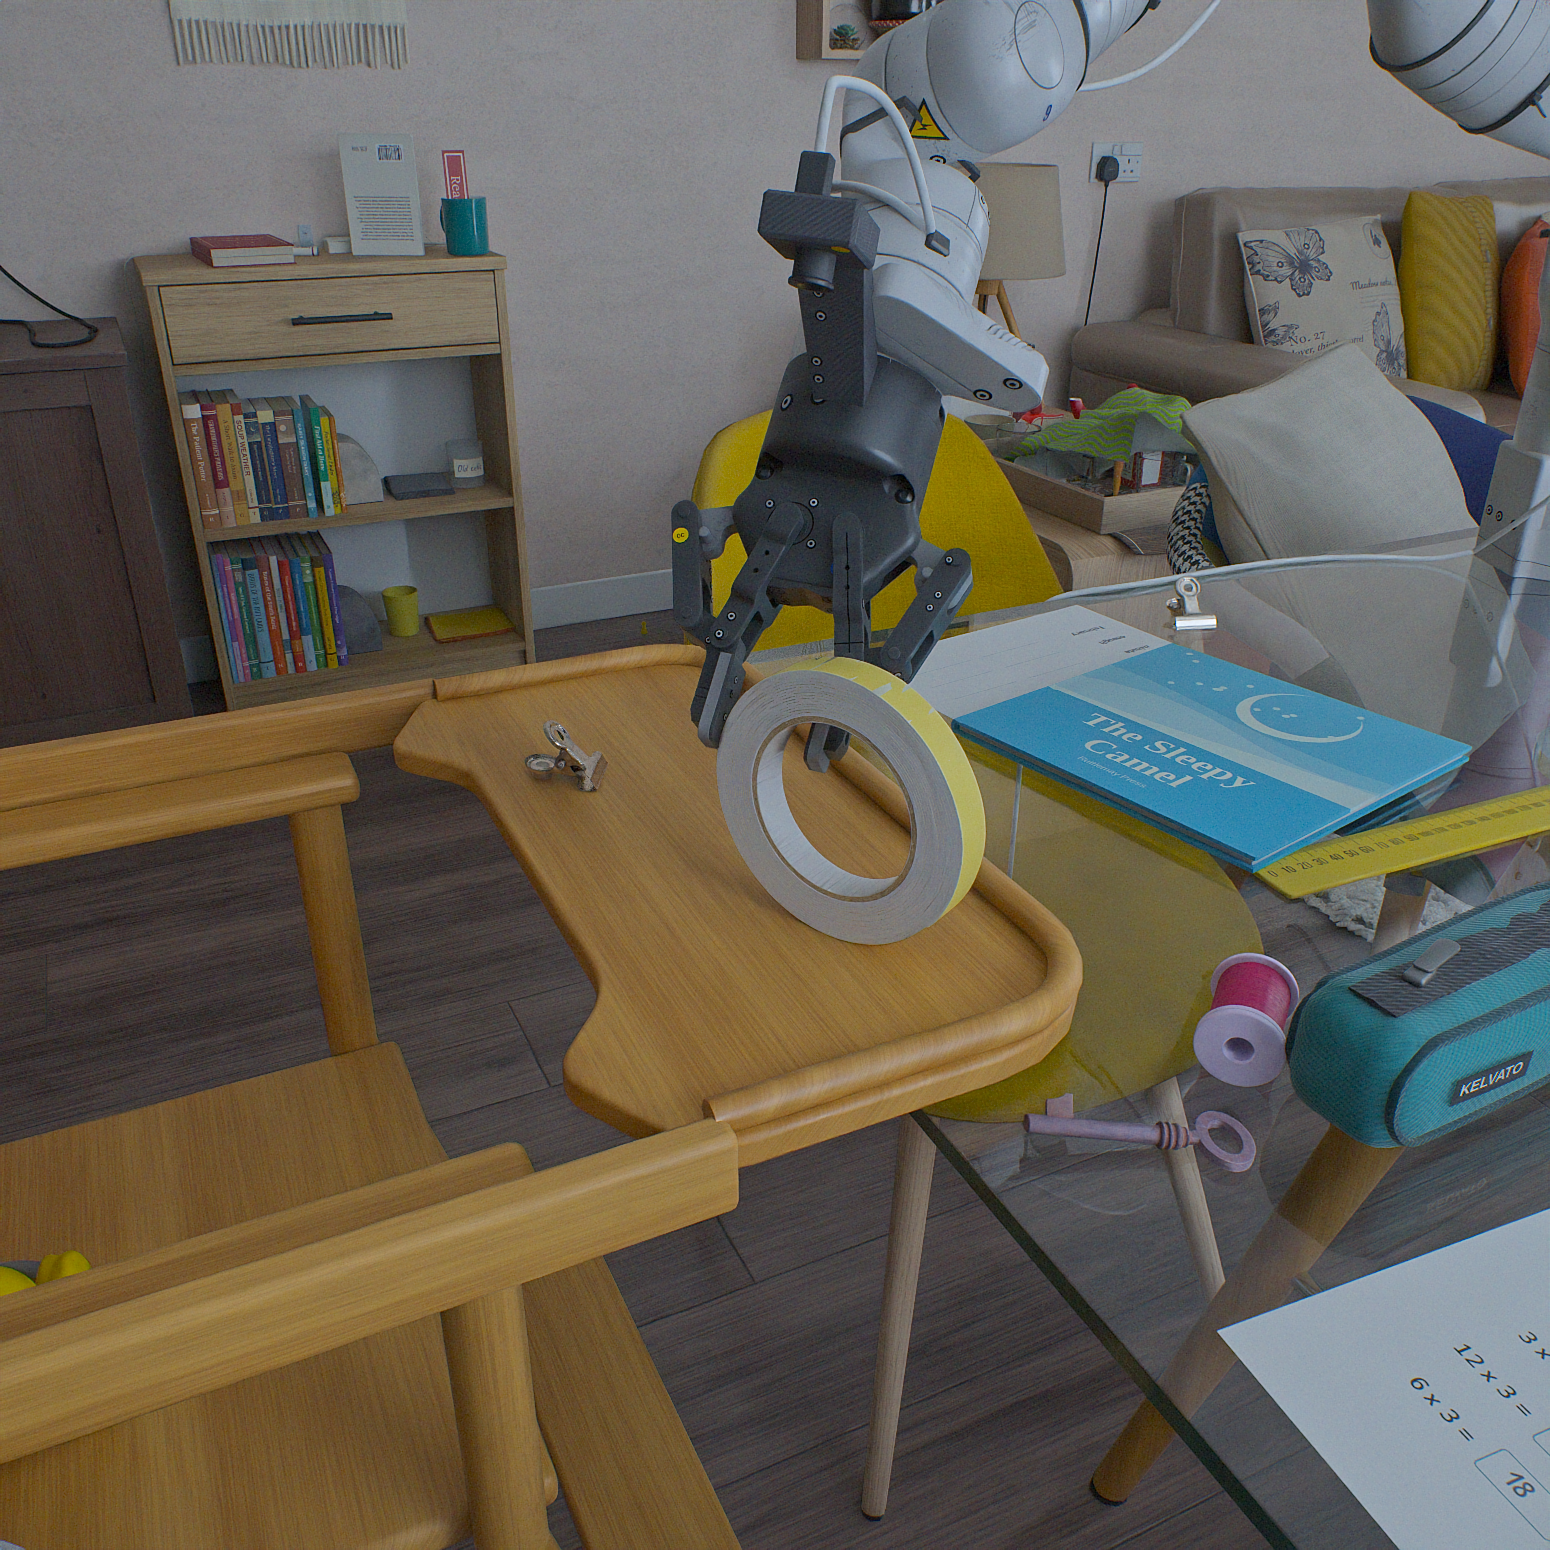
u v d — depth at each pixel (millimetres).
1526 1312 425
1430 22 827
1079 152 3175
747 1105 466
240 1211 704
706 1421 1243
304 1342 410
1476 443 1589
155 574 2280
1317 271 3003
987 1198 476
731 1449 1218
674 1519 823
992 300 3234
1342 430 1363
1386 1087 469
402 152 2370
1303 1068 495
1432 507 1379
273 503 2478
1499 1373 405
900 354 564
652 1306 1360
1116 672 866
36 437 2129
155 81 2341
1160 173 3294
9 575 2192
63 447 2151
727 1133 457
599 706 791
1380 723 796
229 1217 700
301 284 2323
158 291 2456
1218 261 3110
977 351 546
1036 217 2800
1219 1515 1164
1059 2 627
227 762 760
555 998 1819
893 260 583
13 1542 543
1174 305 3231
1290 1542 359
